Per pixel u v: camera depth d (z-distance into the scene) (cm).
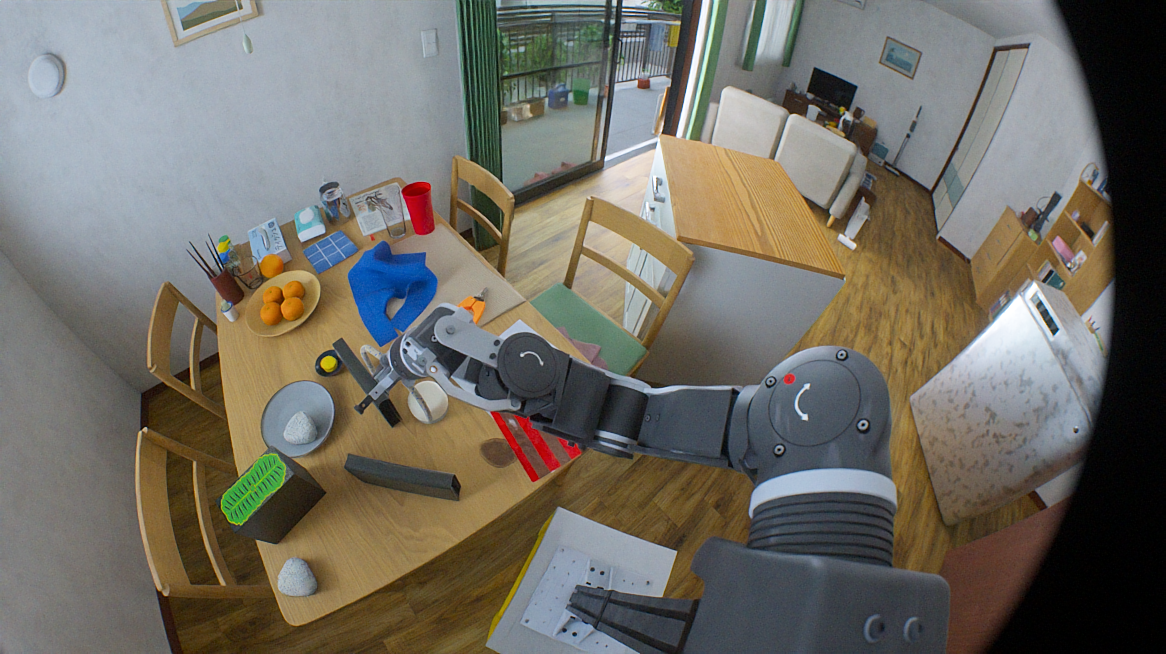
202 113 100.1
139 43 72.0
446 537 52.0
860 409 13.6
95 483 74.2
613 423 34.1
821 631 6.1
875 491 10.3
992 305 121.2
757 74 350.6
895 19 216.8
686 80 267.0
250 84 105.8
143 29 70.4
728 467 22.7
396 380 41.1
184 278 126.8
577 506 110.4
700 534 95.9
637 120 358.2
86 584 43.8
